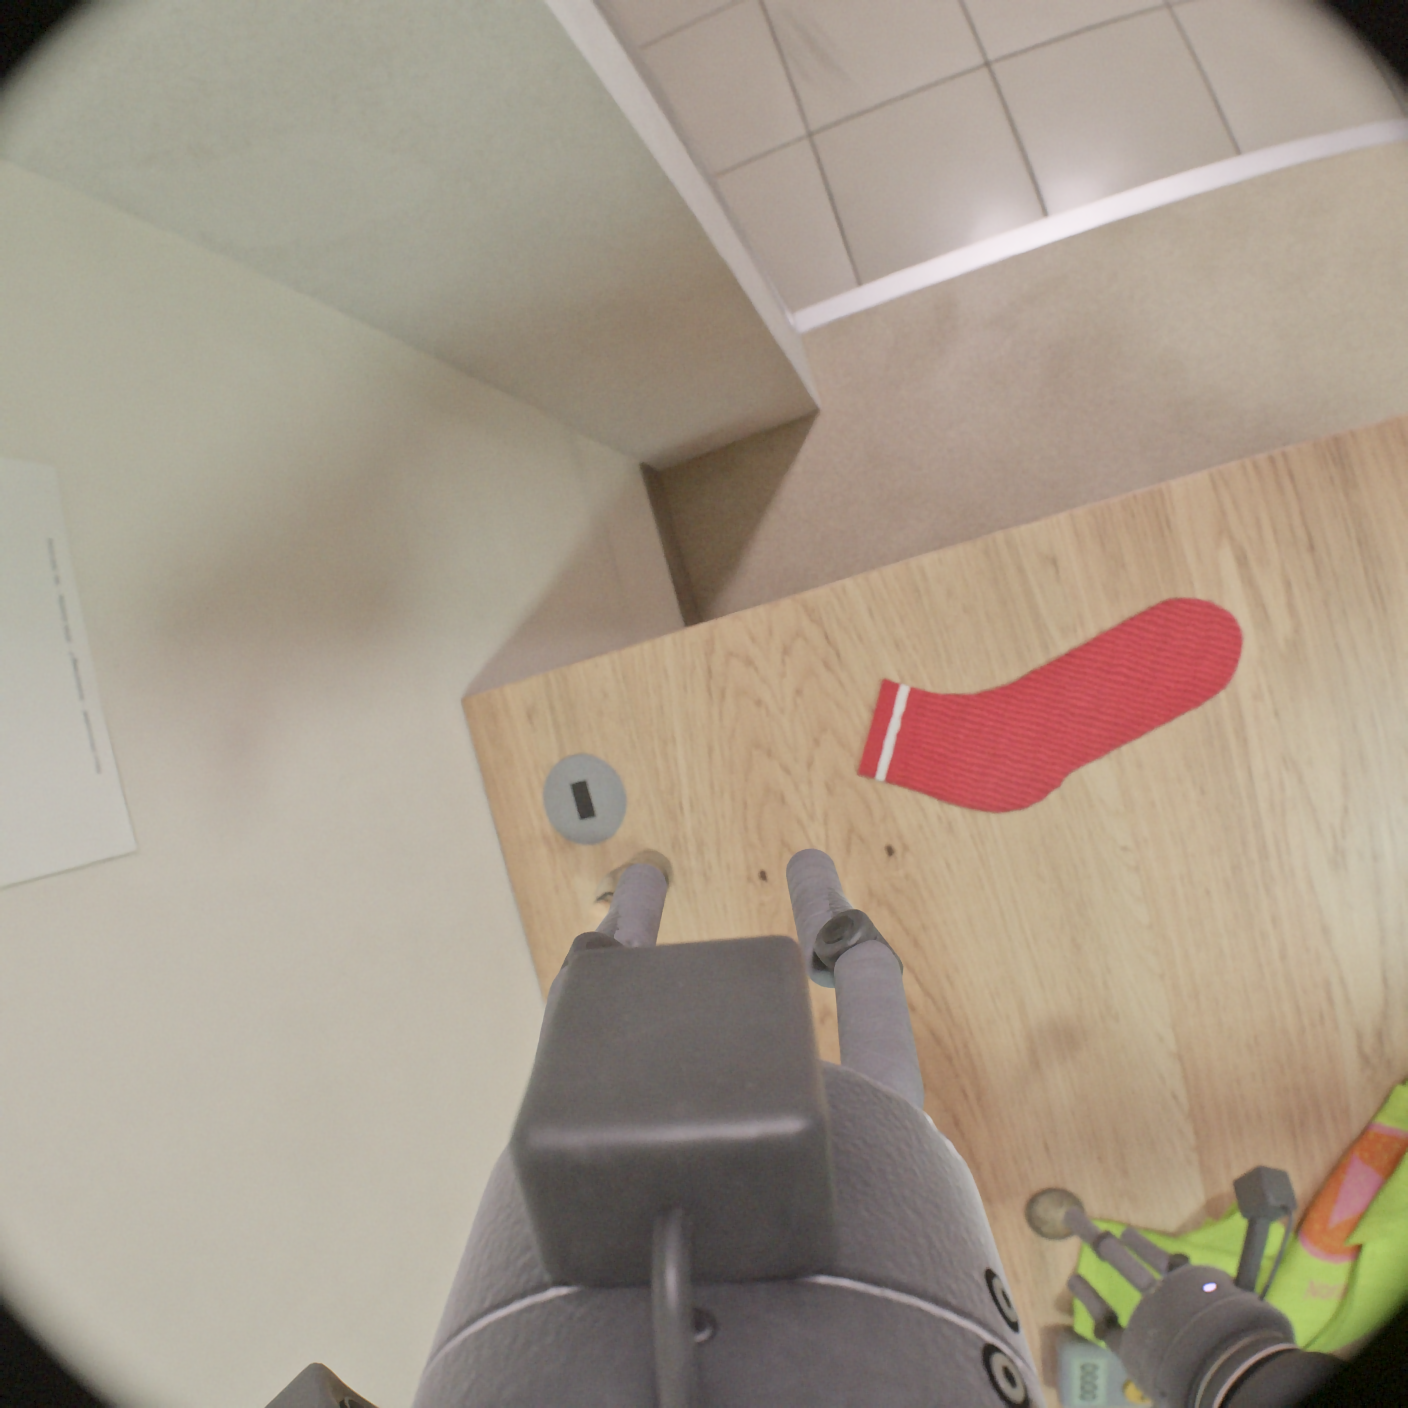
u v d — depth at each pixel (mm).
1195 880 521
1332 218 1044
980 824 563
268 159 470
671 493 1389
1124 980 540
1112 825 536
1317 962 499
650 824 640
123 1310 307
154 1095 361
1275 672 498
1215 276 1106
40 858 342
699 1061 83
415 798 606
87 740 379
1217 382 1119
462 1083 568
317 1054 460
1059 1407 569
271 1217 397
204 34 361
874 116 1236
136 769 403
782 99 1279
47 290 405
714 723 618
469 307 723
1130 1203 546
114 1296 307
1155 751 524
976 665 556
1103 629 529
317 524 582
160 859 402
